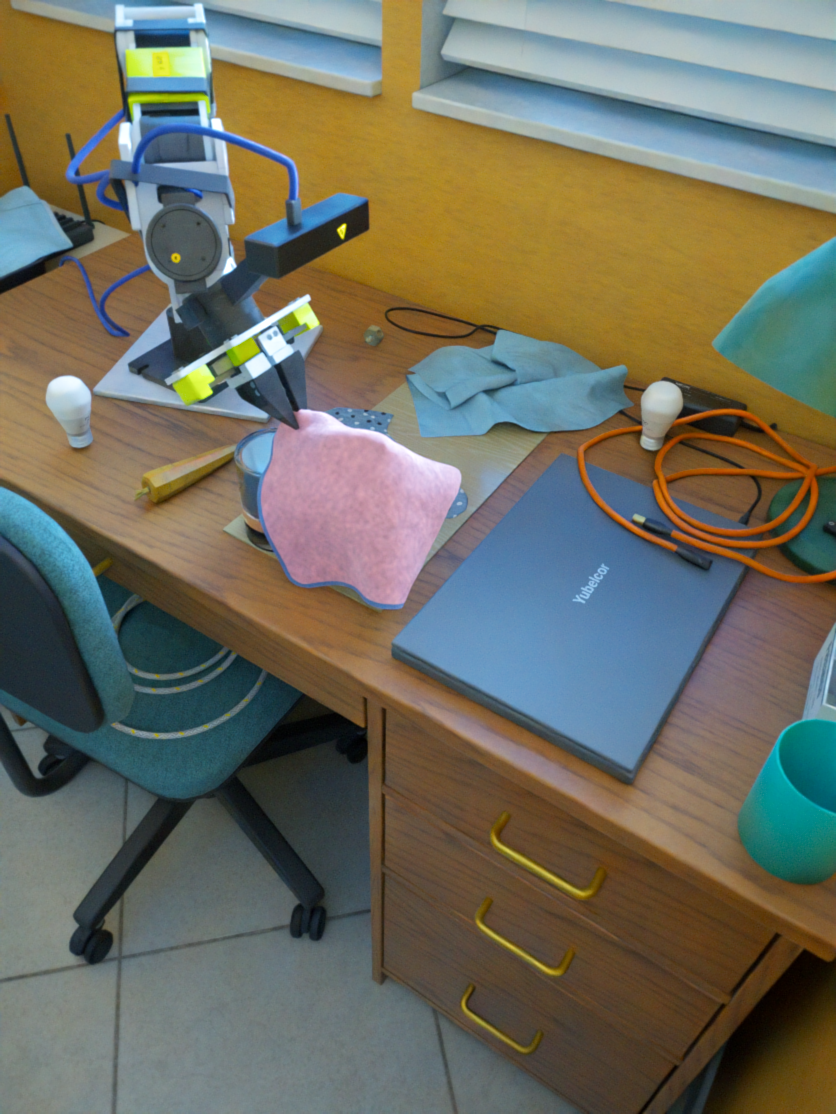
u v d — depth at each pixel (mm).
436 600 811
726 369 1106
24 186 1525
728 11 910
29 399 1061
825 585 871
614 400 1087
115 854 1431
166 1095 1186
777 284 609
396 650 778
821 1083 673
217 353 743
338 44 1249
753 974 720
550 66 1046
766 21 895
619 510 911
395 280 1322
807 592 864
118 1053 1221
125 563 940
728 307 1058
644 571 847
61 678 788
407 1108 1183
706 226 1017
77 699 801
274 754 1459
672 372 1151
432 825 893
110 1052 1222
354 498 761
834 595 862
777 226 974
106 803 1497
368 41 1156
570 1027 992
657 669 760
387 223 1269
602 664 762
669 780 706
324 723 1489
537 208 1123
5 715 1619
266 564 869
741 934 696
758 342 601
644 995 848
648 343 1146
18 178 1660
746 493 972
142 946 1327
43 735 1591
